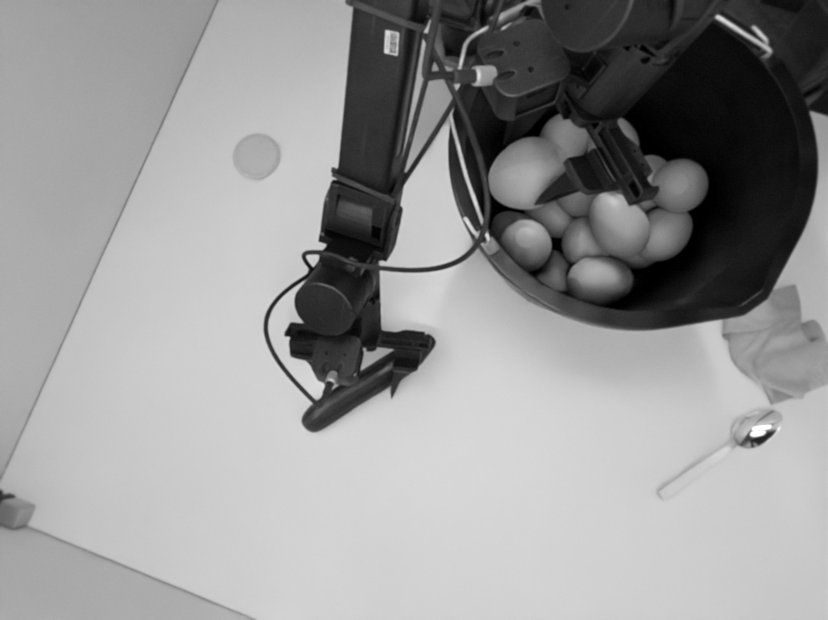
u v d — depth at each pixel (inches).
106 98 29.08
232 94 34.09
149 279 32.40
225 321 31.85
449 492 29.94
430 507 29.85
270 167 33.03
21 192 26.03
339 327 23.46
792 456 29.63
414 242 32.21
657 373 30.56
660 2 11.87
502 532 29.53
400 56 18.96
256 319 31.81
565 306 20.79
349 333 25.99
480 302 31.52
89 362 31.74
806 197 21.13
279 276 32.16
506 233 26.62
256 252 32.44
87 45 26.84
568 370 30.75
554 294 20.87
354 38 19.02
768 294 20.60
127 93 30.39
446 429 30.47
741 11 68.62
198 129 33.80
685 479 29.16
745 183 24.40
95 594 26.25
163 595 28.38
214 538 29.98
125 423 31.12
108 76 28.72
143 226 32.93
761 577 28.74
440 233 32.24
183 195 33.15
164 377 31.46
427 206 32.53
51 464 30.91
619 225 25.36
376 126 20.70
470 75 13.68
